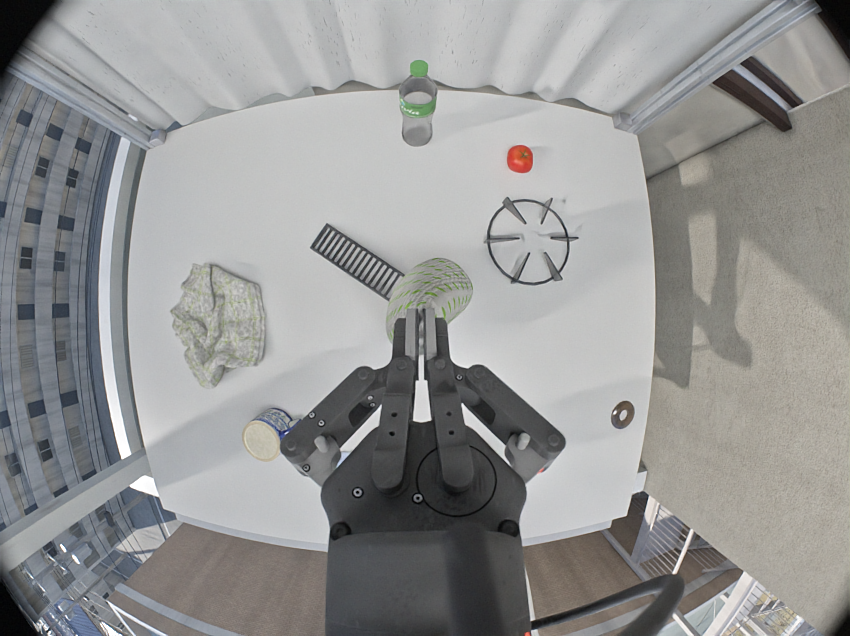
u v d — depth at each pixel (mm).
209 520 663
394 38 469
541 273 682
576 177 675
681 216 1092
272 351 654
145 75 352
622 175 682
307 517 680
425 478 122
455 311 341
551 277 678
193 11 256
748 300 778
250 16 322
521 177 667
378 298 663
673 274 1198
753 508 633
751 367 765
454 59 541
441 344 177
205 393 647
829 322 428
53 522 431
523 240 675
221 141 612
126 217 1177
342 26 429
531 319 686
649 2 272
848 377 346
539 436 134
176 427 645
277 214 637
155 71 364
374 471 115
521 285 680
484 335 681
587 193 679
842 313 376
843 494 271
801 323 543
